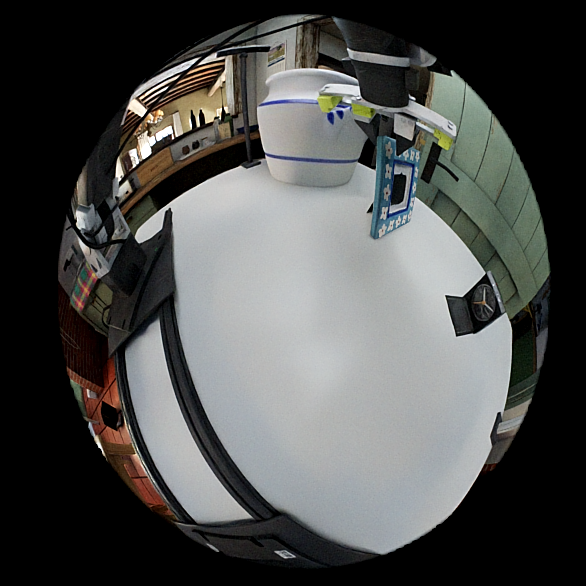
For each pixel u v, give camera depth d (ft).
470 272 0.765
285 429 0.373
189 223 0.862
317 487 0.263
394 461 0.287
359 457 0.318
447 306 0.600
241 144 4.082
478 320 0.476
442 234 0.958
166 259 0.579
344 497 0.231
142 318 0.418
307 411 0.405
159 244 0.599
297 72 0.359
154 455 0.185
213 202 0.988
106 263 0.247
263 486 0.255
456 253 0.854
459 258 0.828
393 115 0.254
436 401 0.380
